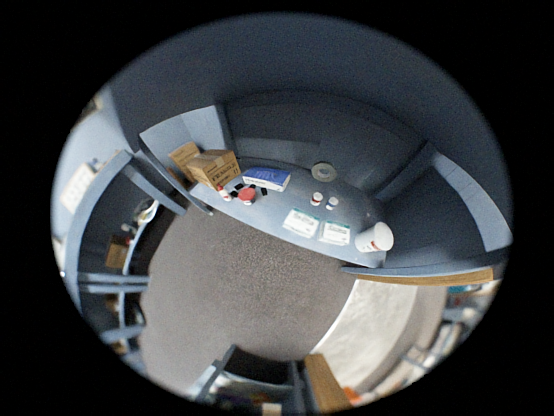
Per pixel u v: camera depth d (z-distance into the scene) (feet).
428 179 0.571
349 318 1.111
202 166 1.164
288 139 1.779
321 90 0.483
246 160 2.303
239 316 1.229
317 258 2.088
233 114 1.336
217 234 2.299
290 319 1.265
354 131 1.033
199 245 2.090
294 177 1.925
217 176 1.495
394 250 1.170
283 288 1.718
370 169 1.519
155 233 2.032
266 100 0.899
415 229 0.830
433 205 0.499
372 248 0.924
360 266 1.907
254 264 1.988
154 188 1.244
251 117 1.399
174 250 1.882
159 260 1.572
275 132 1.690
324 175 1.826
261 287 1.711
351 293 1.534
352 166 1.717
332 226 1.209
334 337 0.792
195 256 1.916
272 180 1.574
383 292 1.346
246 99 0.887
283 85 0.452
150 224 2.024
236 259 2.016
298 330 1.062
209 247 2.098
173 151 1.804
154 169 1.582
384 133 0.731
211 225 2.418
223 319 1.099
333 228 1.195
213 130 1.878
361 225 1.413
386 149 0.951
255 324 1.140
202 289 1.475
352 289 1.596
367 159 1.376
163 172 0.912
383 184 1.593
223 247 2.138
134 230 0.931
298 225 1.210
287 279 1.834
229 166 1.601
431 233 0.473
